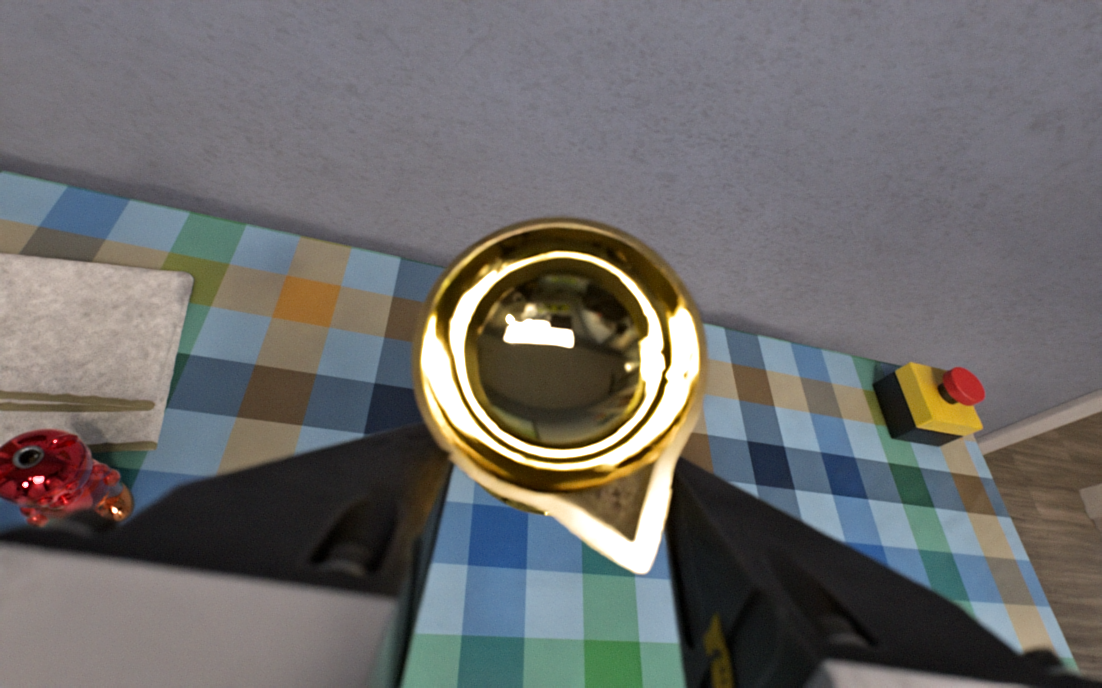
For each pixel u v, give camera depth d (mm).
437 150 591
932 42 487
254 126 569
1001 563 546
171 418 369
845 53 497
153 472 350
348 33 488
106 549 54
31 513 280
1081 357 921
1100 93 525
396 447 94
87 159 608
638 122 559
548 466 108
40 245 401
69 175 627
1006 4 460
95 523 58
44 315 370
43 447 264
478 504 407
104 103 550
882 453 572
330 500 72
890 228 678
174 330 395
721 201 646
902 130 562
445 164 607
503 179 623
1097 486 1840
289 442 386
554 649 372
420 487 81
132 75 524
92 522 58
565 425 117
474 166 608
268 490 71
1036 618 523
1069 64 502
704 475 111
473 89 531
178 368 388
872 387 622
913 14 468
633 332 118
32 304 371
